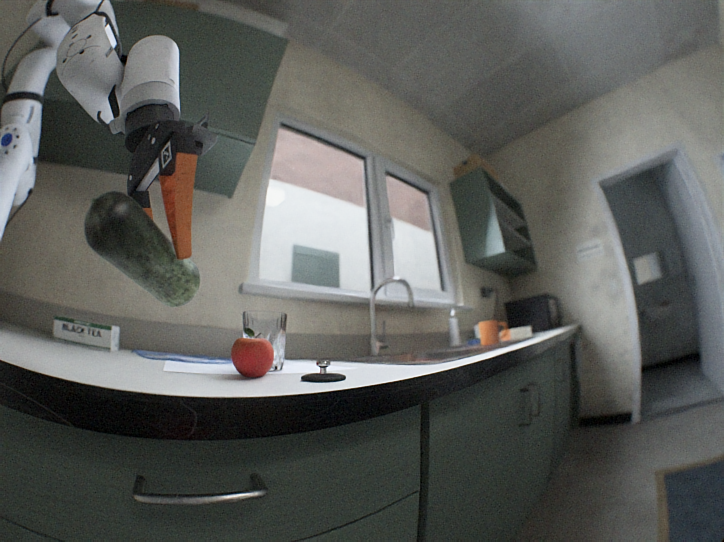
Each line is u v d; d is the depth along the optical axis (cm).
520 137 217.1
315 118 123.0
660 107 81.0
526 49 120.4
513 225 210.1
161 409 14.2
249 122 59.1
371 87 167.8
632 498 32.5
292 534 18.5
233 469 18.6
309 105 121.9
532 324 151.7
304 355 84.6
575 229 168.7
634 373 104.9
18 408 5.4
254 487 19.0
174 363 36.1
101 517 7.7
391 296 126.4
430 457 33.5
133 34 38.3
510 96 170.2
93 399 10.8
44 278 38.4
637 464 50.7
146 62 16.1
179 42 49.0
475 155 179.7
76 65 9.8
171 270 18.4
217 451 18.5
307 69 130.6
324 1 103.9
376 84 174.4
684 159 72.8
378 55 147.9
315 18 116.1
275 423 19.3
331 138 132.8
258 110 61.8
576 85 135.5
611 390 118.4
